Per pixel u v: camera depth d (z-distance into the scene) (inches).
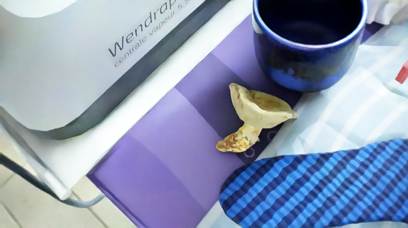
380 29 15.50
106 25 12.05
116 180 14.06
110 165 14.35
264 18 14.45
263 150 13.94
